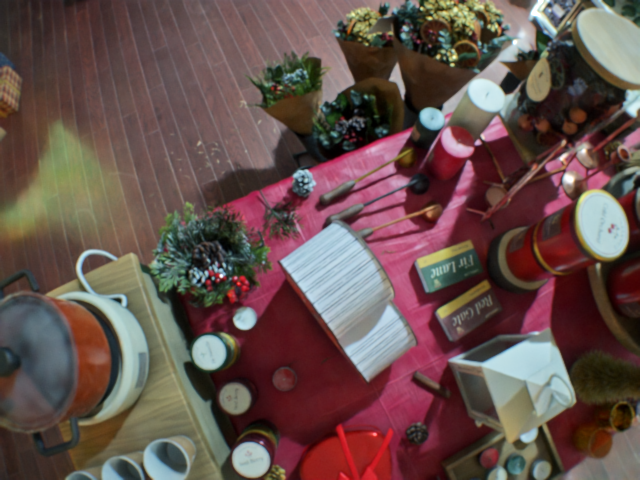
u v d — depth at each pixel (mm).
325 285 432
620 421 550
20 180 1491
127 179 1492
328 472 521
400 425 583
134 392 446
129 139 1543
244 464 451
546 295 643
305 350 616
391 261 658
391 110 872
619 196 595
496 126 736
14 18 1798
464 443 573
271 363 609
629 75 394
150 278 579
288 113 1079
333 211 681
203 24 1726
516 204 690
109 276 525
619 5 1315
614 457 1191
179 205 1462
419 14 865
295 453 569
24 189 1479
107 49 1693
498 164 712
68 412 327
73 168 1506
